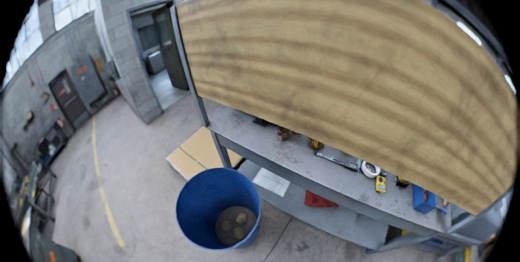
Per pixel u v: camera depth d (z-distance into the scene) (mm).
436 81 128
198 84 588
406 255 628
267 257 947
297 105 383
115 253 728
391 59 178
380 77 214
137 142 1949
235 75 439
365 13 157
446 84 112
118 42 1232
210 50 424
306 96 350
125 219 1061
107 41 1189
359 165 555
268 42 310
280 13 246
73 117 2324
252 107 490
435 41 91
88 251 559
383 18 141
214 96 575
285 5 228
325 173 555
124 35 1259
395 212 376
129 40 1373
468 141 95
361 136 319
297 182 672
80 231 689
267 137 713
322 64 275
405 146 246
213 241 874
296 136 710
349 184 506
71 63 1619
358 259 799
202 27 374
